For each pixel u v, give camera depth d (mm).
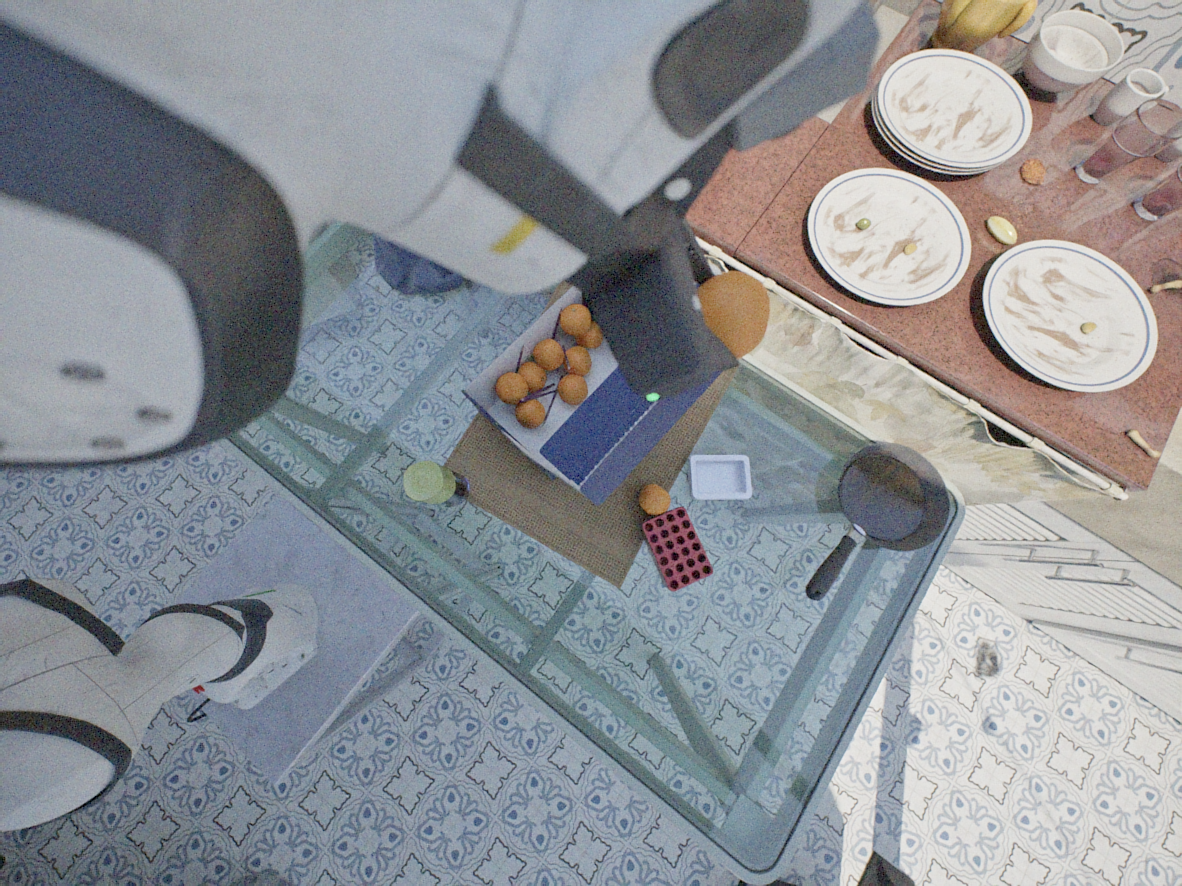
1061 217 653
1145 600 942
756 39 77
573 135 83
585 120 81
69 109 51
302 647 718
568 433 414
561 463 402
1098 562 923
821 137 690
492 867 1248
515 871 1245
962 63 684
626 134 87
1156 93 648
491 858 1253
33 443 83
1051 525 918
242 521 1486
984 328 608
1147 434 571
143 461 97
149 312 69
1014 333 598
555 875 1243
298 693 711
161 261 64
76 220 56
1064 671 1374
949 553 1300
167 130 58
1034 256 614
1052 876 1244
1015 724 1338
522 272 115
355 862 1250
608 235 105
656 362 159
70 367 70
